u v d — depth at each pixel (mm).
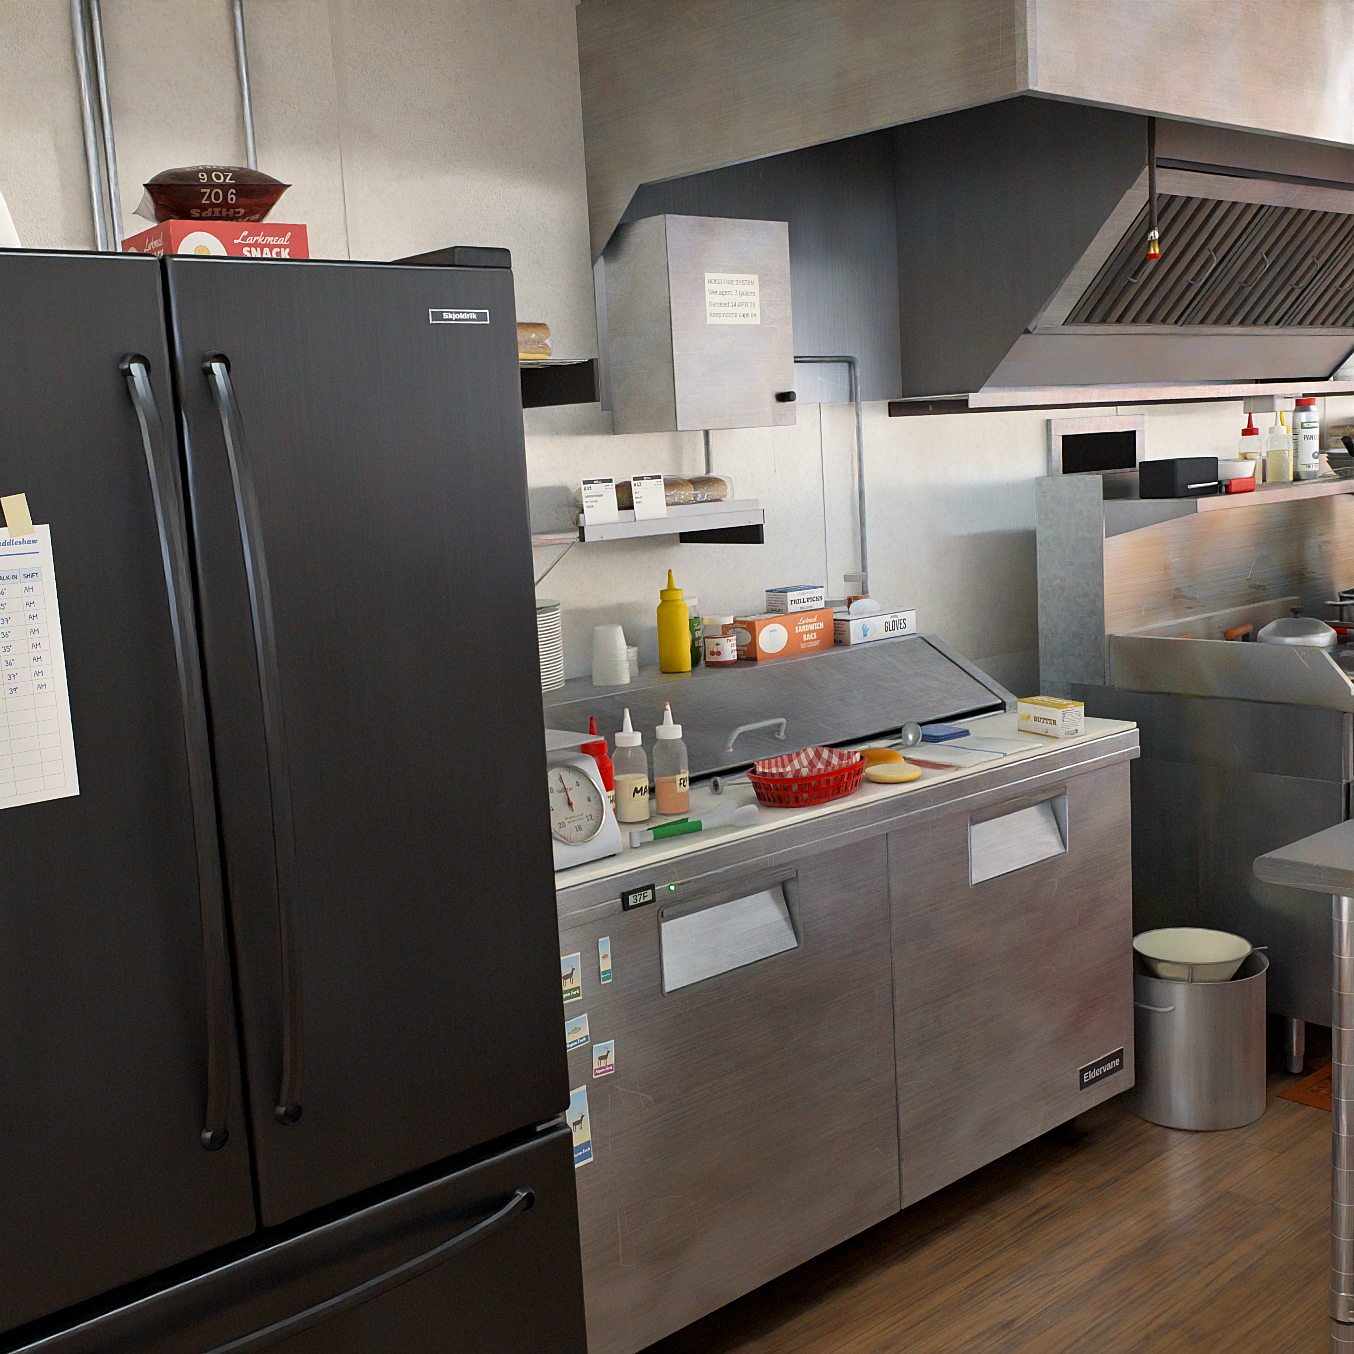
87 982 1685
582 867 2380
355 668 1870
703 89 2975
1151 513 3756
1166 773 3823
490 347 1962
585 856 2385
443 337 1917
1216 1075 3434
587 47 3200
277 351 1776
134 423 1675
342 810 1873
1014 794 3011
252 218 2194
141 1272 1749
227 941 1792
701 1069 2549
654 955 2464
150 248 2165
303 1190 1875
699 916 2568
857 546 3882
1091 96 2563
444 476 1932
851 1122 2801
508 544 2002
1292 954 3644
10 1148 1644
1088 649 3939
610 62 3156
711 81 2957
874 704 3293
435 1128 1993
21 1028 1643
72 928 1670
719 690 3160
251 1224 1834
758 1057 2634
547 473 3250
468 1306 2047
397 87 2958
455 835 1981
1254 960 3585
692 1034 2530
